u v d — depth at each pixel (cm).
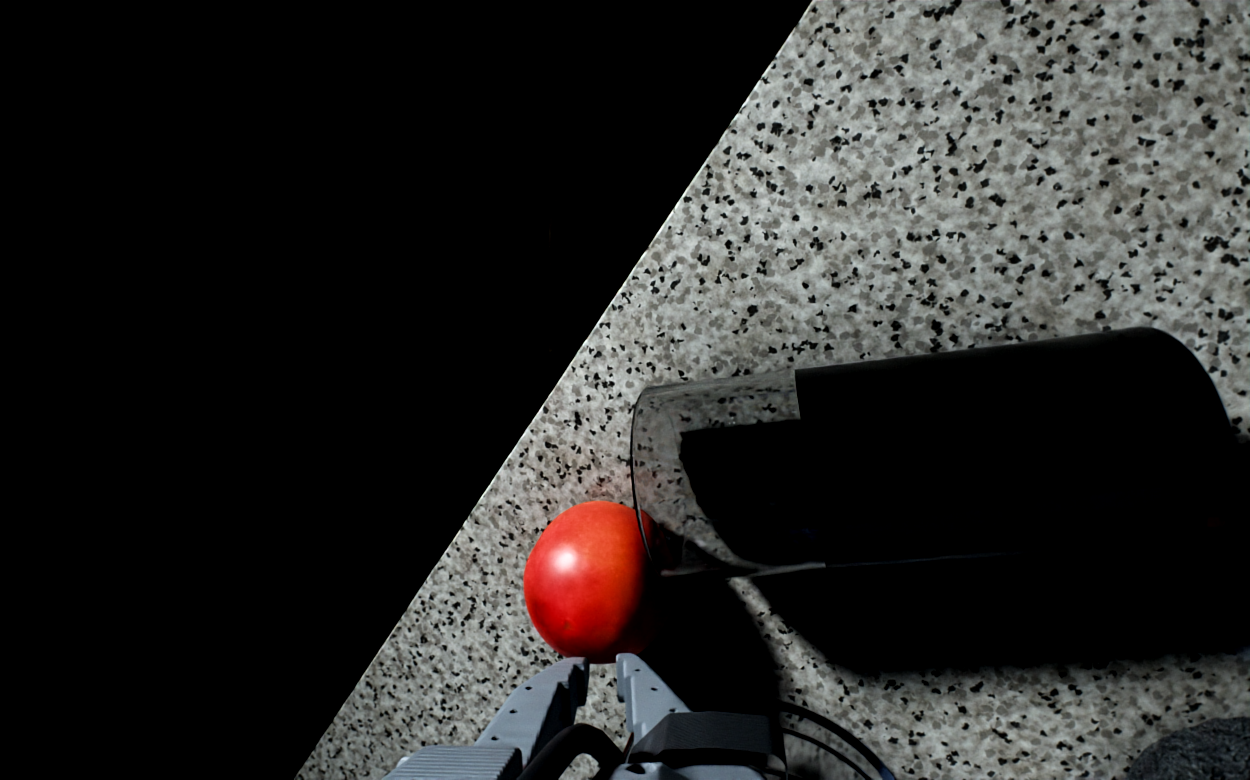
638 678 13.9
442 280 133.3
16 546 188.4
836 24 18.6
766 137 19.8
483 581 26.0
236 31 144.6
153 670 189.4
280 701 169.9
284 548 161.2
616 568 18.9
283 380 153.5
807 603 21.3
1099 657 18.4
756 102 19.7
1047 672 18.9
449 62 125.8
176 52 136.8
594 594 18.6
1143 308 16.9
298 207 144.6
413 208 133.5
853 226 19.2
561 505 24.2
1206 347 16.5
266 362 155.0
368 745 29.8
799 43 19.1
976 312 18.4
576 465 23.8
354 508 150.8
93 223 146.3
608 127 75.2
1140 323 17.0
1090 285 17.3
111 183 143.8
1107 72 16.5
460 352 134.3
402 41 129.0
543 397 128.4
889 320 19.2
